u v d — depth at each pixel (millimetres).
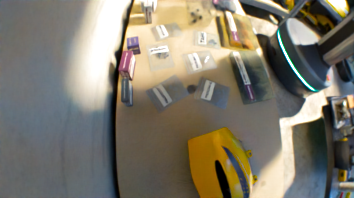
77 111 215
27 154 82
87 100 257
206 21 557
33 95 105
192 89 448
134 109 405
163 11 544
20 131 78
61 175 137
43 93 125
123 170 346
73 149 187
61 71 165
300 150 637
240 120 439
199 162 309
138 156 366
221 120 430
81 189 179
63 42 160
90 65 267
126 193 325
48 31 118
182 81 452
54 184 114
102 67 337
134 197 325
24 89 89
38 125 111
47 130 128
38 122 112
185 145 393
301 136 666
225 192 326
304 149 643
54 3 112
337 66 1003
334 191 350
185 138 400
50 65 136
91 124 270
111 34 383
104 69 352
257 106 464
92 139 266
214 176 282
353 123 509
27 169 74
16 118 74
